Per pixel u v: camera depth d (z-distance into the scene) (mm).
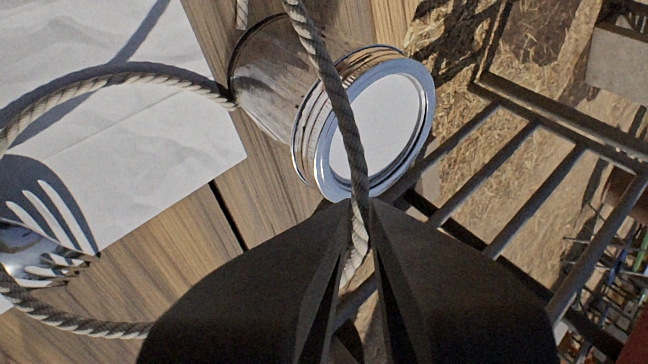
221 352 59
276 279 77
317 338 98
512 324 65
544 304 1180
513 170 2347
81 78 179
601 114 3286
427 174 1578
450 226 1383
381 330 1873
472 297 71
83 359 225
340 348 966
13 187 176
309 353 95
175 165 224
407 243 96
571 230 3999
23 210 181
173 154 221
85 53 177
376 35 299
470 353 62
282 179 283
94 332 155
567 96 2556
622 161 1307
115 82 184
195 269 257
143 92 199
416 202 1471
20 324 197
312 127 169
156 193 222
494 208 2344
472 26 1536
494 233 2487
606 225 1133
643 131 4925
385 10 296
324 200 1287
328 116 166
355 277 1566
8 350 197
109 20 179
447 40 1451
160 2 191
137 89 197
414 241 97
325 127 167
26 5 158
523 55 1921
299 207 304
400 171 216
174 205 232
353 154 122
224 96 226
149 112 205
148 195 219
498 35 1692
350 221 138
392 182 215
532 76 2080
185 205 237
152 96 203
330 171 181
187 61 209
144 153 210
